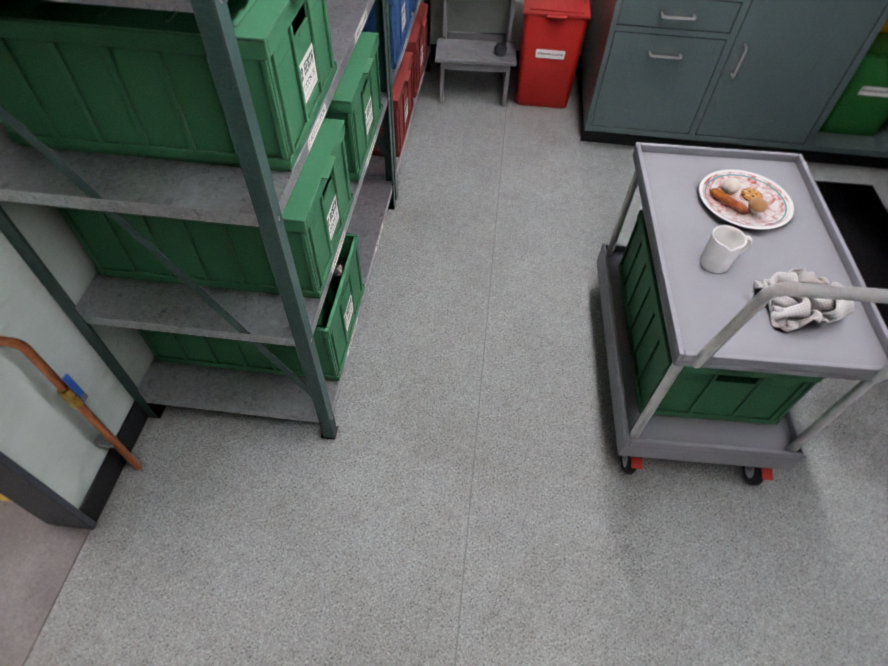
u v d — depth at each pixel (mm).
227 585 1557
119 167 1177
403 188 2591
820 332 1350
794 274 1398
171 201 1118
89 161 1186
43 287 1359
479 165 2708
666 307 1376
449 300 2195
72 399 1412
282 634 1489
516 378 1988
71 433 1512
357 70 1673
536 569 1604
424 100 3034
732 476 1789
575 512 1706
